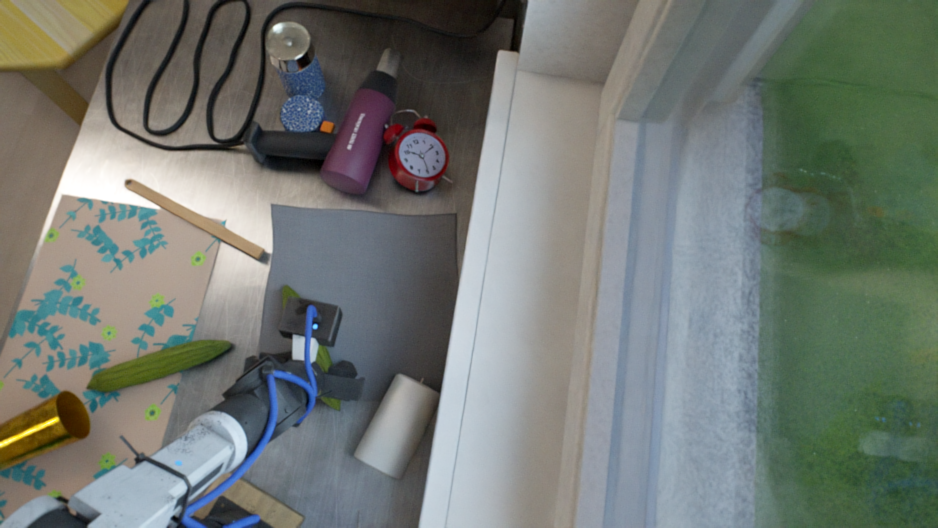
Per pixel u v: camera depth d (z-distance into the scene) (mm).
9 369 902
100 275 944
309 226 974
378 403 899
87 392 894
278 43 941
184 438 560
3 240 1901
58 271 945
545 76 887
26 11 1257
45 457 868
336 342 923
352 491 865
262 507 840
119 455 871
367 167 949
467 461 735
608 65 847
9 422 828
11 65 1225
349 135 944
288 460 875
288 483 866
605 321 656
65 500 478
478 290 795
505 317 786
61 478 861
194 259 954
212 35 1073
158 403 892
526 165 846
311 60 958
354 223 977
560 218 825
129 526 454
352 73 1055
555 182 840
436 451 738
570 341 778
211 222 962
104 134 1015
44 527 436
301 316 786
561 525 631
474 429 746
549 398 758
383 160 1010
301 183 996
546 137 859
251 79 1049
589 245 730
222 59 1059
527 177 841
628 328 644
